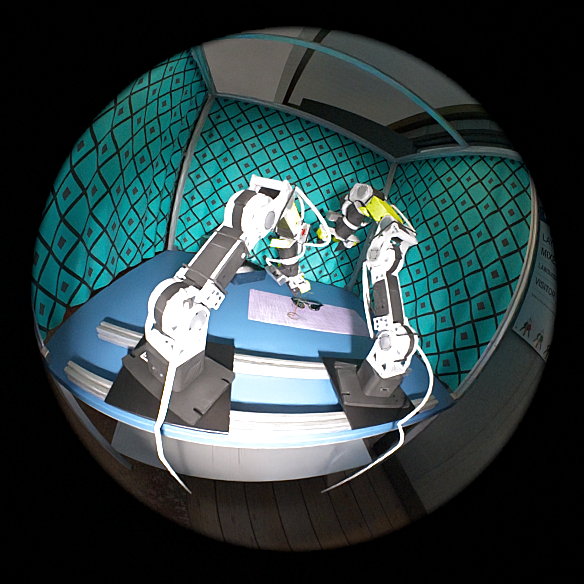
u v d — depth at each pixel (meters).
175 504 0.342
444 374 0.540
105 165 0.289
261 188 0.346
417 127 0.973
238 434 0.254
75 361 0.199
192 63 0.310
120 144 0.298
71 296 0.292
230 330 0.508
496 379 0.439
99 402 0.176
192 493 0.446
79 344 0.236
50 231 0.155
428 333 0.680
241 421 0.253
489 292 0.437
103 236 0.390
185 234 0.953
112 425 0.529
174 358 0.158
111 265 0.474
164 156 0.590
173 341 0.257
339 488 0.648
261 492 0.569
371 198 0.451
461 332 0.513
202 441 0.233
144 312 0.433
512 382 0.355
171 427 0.218
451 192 0.625
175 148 0.664
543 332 0.246
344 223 0.555
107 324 0.300
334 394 0.401
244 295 0.732
